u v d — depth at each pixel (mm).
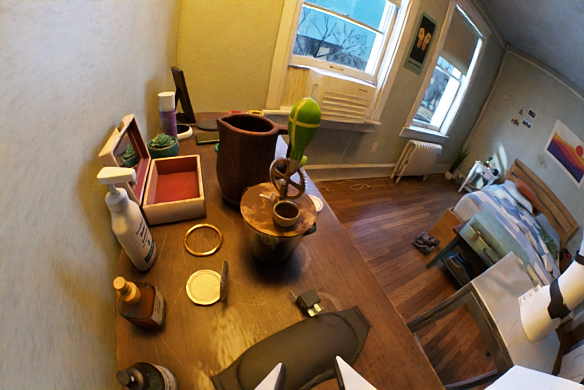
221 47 1012
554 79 1098
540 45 905
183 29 841
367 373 223
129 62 325
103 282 214
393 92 1727
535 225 1489
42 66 62
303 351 229
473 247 1083
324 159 1981
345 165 2142
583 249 146
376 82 1665
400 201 2189
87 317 142
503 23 1216
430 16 1240
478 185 2813
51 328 65
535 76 1425
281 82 1301
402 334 278
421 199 2343
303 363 216
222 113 834
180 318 233
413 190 2470
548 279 802
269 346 230
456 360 869
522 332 243
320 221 453
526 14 653
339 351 238
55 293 95
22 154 65
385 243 1632
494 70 2010
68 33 83
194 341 215
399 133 2147
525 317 264
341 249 403
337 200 1946
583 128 828
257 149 346
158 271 275
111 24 184
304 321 270
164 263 290
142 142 368
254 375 194
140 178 344
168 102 450
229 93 1235
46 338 51
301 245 391
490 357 837
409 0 1100
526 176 1953
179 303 249
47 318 66
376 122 1847
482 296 334
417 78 1702
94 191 232
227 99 1257
